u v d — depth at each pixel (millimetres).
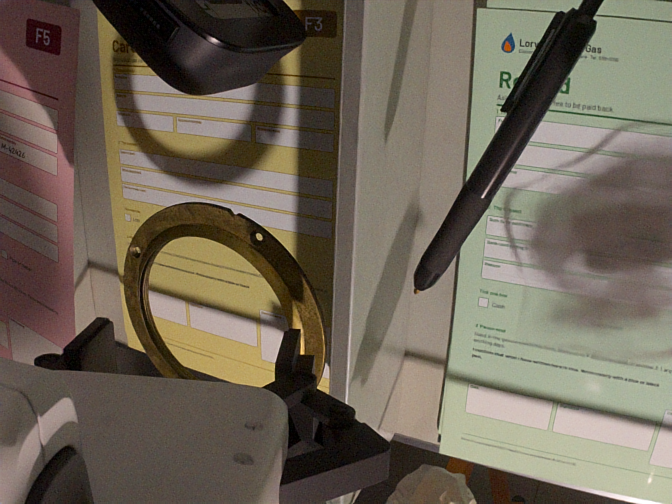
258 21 218
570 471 379
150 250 316
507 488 1163
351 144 271
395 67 292
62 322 377
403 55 300
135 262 327
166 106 427
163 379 207
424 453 1366
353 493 358
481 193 228
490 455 400
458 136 352
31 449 66
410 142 336
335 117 376
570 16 197
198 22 188
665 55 287
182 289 473
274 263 288
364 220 289
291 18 241
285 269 286
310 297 285
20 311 396
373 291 321
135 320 342
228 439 169
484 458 403
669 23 282
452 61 341
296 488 177
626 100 302
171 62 196
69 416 77
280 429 185
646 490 360
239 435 173
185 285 471
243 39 201
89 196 493
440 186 366
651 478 356
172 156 438
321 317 288
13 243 376
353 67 276
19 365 74
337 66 365
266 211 418
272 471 167
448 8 332
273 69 384
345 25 255
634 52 293
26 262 376
